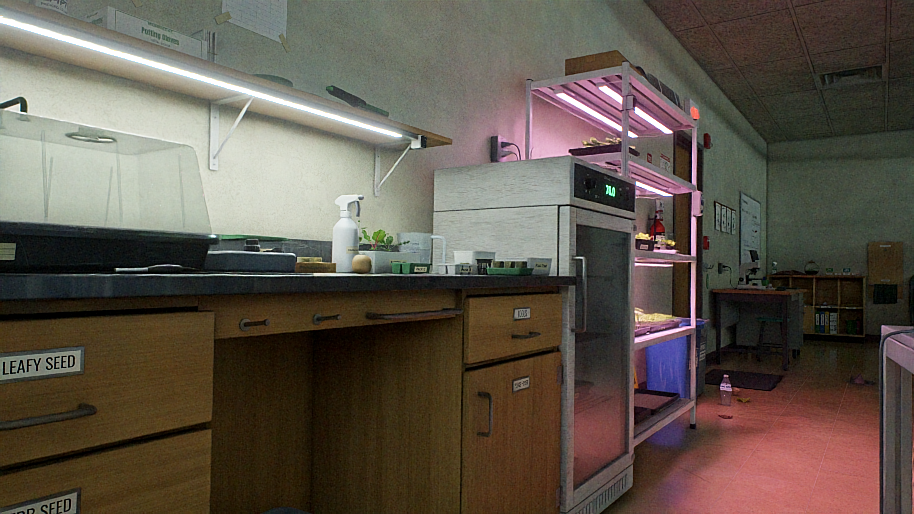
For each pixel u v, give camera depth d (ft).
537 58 10.339
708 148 20.112
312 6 6.258
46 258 2.729
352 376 5.690
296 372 5.831
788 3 14.961
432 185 7.928
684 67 18.010
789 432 11.615
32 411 2.410
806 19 15.903
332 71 6.486
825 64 19.258
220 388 5.162
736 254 24.436
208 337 3.040
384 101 7.164
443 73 8.126
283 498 5.706
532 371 5.854
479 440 5.085
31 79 4.192
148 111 4.861
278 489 5.658
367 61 6.927
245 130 5.601
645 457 9.900
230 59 5.472
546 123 10.617
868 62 19.019
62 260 2.790
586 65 9.184
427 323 5.199
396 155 7.341
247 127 5.618
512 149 9.642
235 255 3.562
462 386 5.001
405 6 7.478
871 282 28.087
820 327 28.208
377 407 5.501
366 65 6.913
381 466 5.456
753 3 15.009
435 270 7.584
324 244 6.294
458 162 8.414
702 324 13.597
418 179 7.689
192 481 2.970
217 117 5.336
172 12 5.025
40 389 2.433
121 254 2.996
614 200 7.639
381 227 7.122
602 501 7.360
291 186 6.037
